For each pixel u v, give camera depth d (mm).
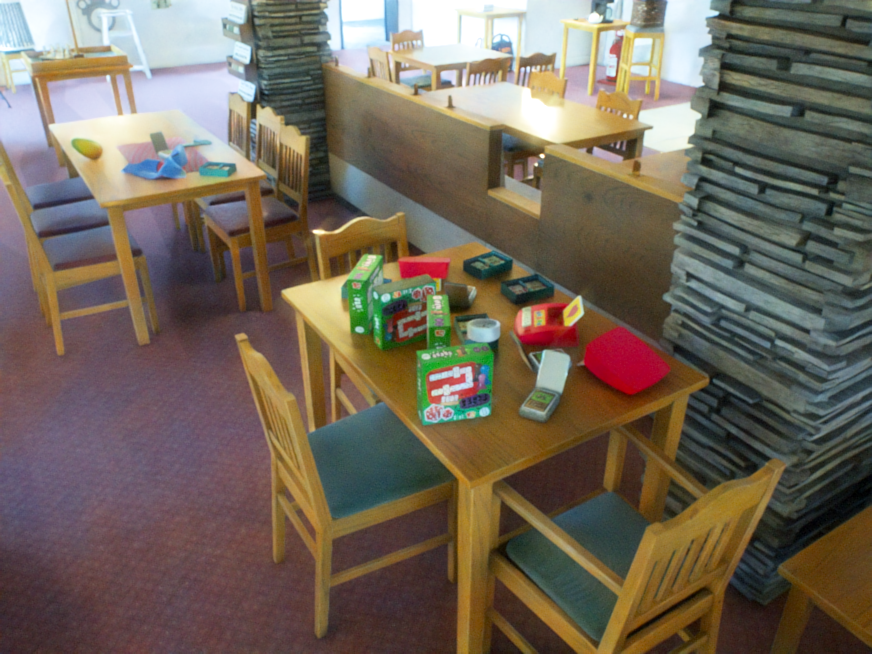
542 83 5139
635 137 4295
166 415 3069
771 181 1756
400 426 2257
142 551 2419
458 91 5070
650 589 1514
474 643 1970
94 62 5884
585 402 1881
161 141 3754
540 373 1913
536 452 1709
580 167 3001
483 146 3540
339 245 2654
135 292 3434
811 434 1928
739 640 2124
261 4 4537
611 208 2910
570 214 3129
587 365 1971
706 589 1768
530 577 1878
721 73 1790
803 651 2091
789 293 1847
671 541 1405
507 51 9302
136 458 2829
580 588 1720
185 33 9762
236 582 2308
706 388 2135
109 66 5893
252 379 2028
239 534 2486
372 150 4553
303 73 4873
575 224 3118
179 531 2497
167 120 4383
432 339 1879
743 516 1615
